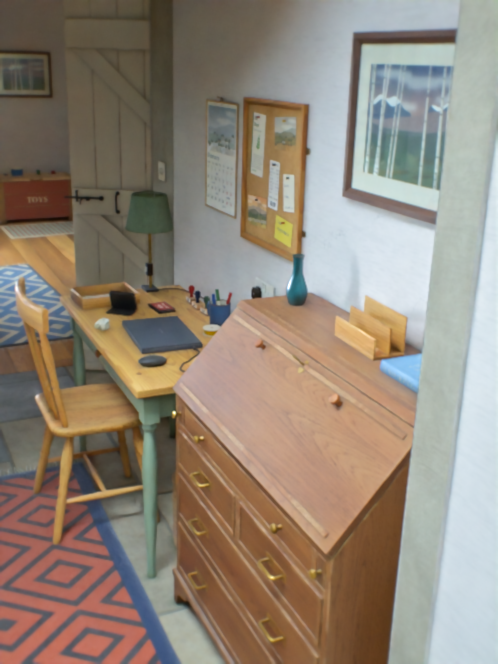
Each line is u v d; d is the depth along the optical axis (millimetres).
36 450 3603
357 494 1619
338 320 2065
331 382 1869
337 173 2290
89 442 3692
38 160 8703
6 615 2529
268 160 2660
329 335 2092
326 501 1667
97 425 2844
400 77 1950
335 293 2377
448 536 1435
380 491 1595
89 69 3972
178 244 3595
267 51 2596
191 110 3265
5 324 5248
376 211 2132
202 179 3243
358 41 2082
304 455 1795
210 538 2250
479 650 1392
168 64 3438
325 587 1634
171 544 2934
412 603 1565
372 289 2192
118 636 2452
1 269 6583
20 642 2416
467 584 1401
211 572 2264
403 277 2055
